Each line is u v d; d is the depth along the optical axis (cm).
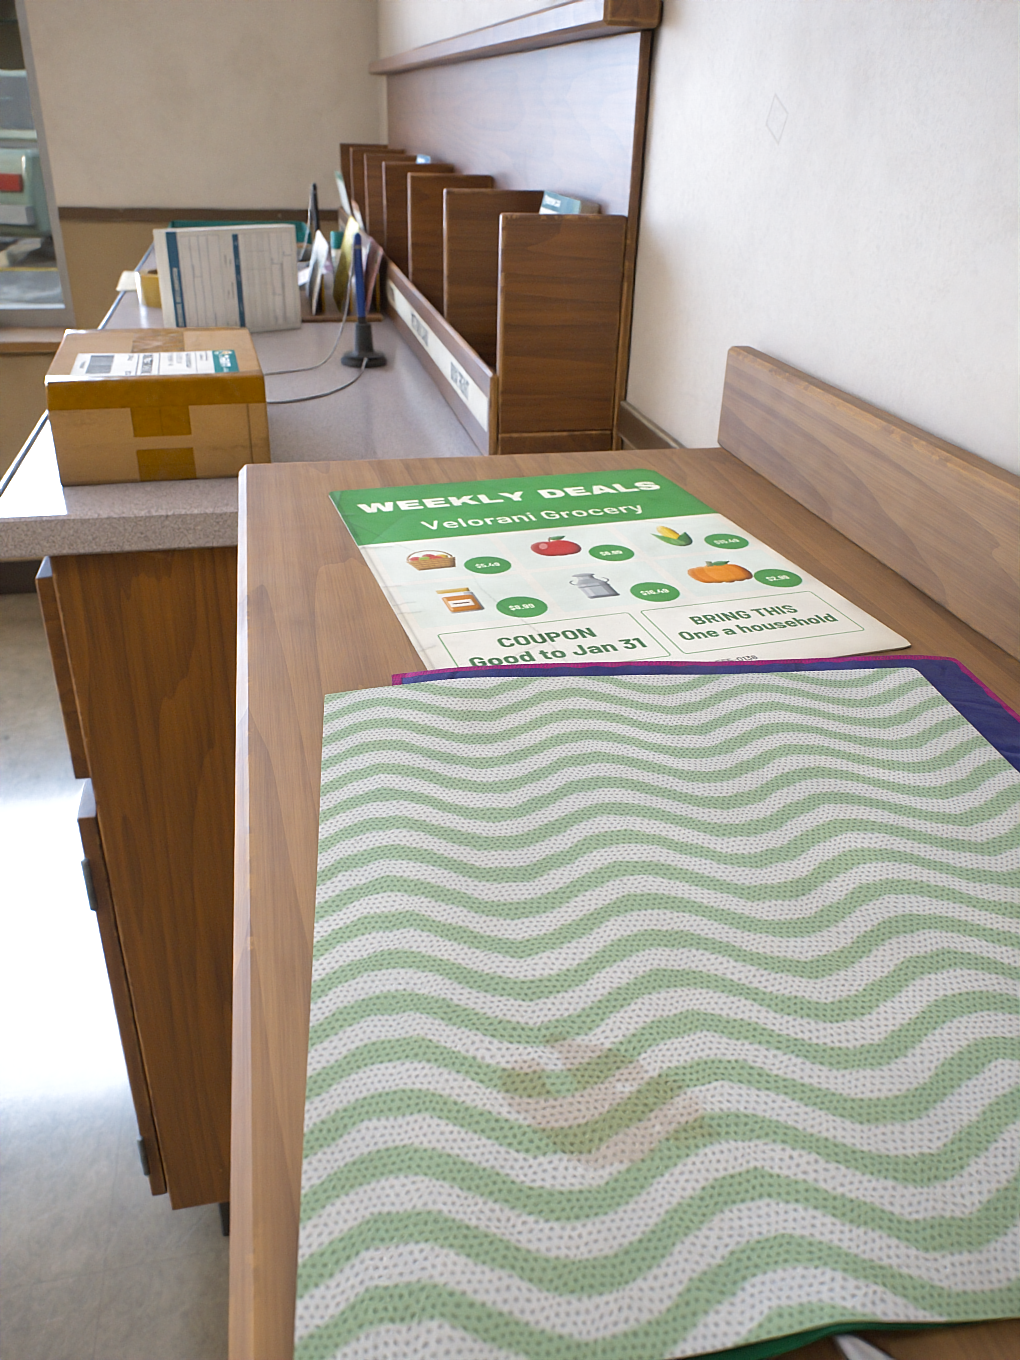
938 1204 23.0
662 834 34.5
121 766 99.3
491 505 63.7
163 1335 124.0
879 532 57.0
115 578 91.0
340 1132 24.4
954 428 53.6
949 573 51.3
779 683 44.1
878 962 29.6
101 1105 152.0
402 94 221.4
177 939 109.7
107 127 259.4
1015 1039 27.3
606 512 63.2
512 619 49.6
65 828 209.2
